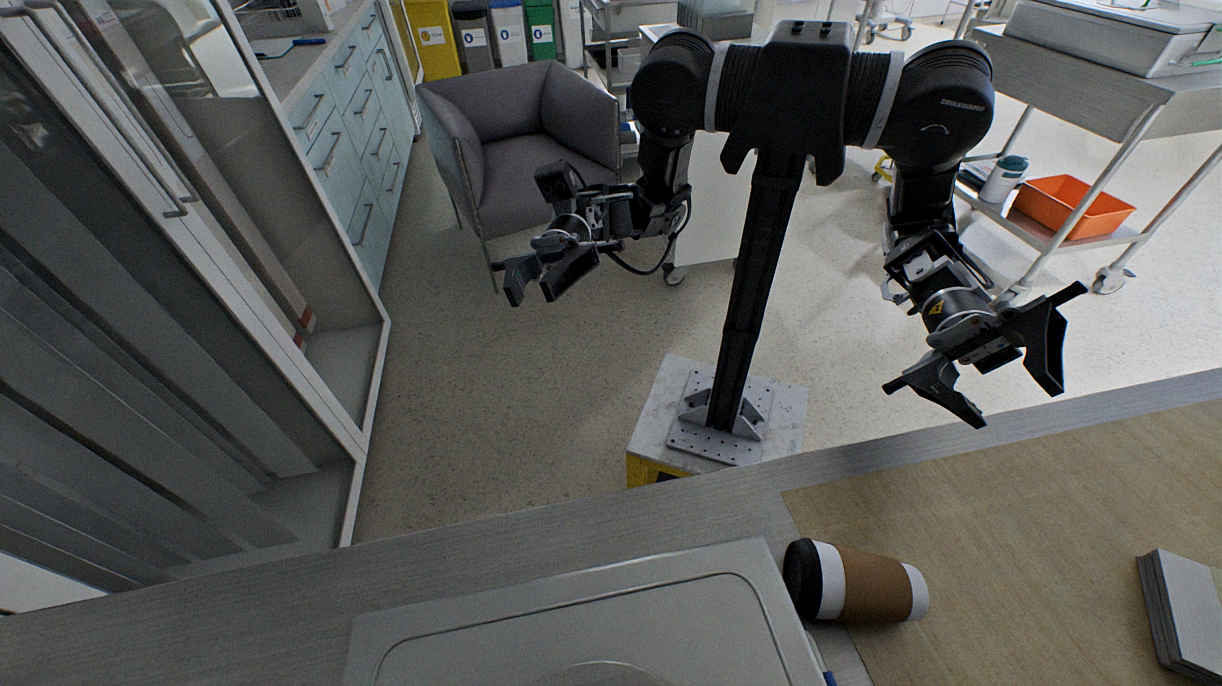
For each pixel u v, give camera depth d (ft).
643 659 0.974
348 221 6.132
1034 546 1.505
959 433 1.805
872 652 1.324
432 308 7.010
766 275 2.448
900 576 1.294
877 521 1.580
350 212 6.251
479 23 13.548
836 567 1.291
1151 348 5.935
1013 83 5.907
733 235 6.566
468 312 6.915
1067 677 1.268
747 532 1.573
